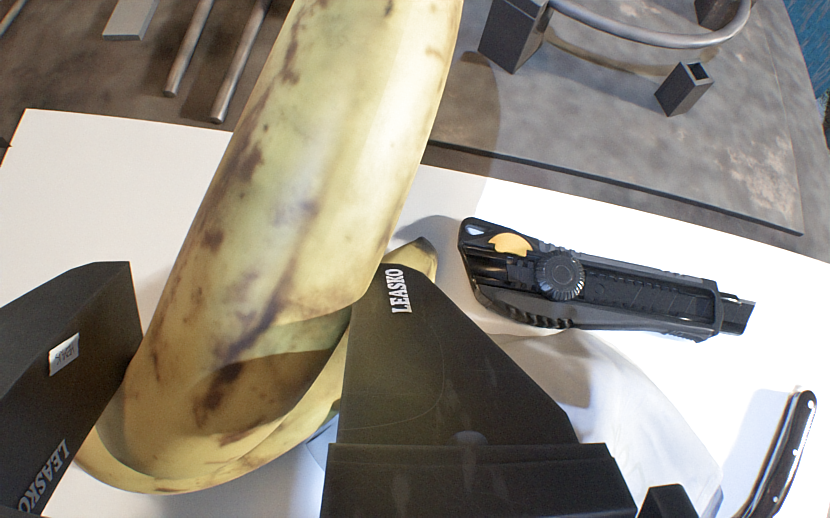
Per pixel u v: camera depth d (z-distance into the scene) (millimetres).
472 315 253
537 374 206
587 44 301
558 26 303
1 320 102
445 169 273
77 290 116
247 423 116
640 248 270
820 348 262
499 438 77
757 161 289
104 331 118
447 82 283
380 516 55
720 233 277
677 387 250
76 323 106
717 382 252
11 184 254
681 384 251
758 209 279
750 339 260
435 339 102
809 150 306
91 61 281
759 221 279
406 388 87
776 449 235
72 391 103
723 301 255
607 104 289
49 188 255
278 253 103
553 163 274
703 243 274
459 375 91
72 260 246
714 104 298
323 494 58
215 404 111
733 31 250
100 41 286
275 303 105
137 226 253
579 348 221
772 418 248
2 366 86
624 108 289
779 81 322
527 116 281
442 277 257
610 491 57
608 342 254
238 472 201
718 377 253
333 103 101
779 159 292
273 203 102
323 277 106
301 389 118
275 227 102
